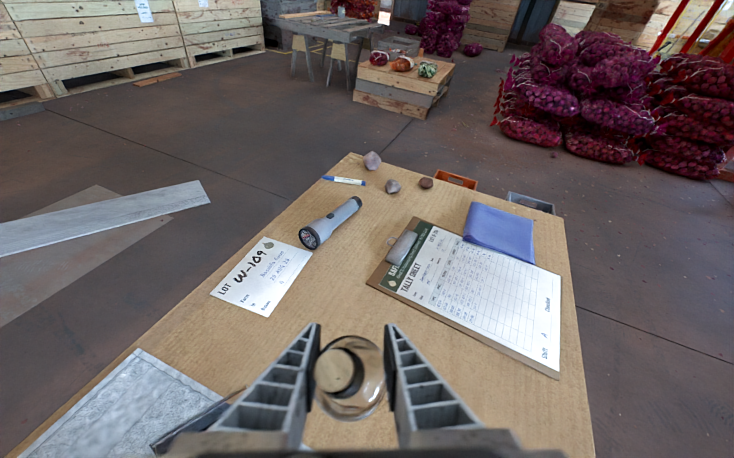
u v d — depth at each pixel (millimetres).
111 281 1481
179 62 3962
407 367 110
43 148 2272
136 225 1782
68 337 1258
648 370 1447
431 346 445
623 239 2234
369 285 514
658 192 2878
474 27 7934
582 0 7265
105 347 1245
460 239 626
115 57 3276
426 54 6671
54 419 329
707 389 1407
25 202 1822
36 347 1214
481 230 654
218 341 414
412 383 111
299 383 100
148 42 3516
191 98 3313
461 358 436
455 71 5744
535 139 3322
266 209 2029
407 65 3473
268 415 90
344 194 712
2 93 2898
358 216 656
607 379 1388
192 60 4075
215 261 1647
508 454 59
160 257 1625
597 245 2144
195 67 4144
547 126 3357
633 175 3105
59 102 2878
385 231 628
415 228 637
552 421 385
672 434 1239
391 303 494
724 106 2814
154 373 371
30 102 2660
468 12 7800
